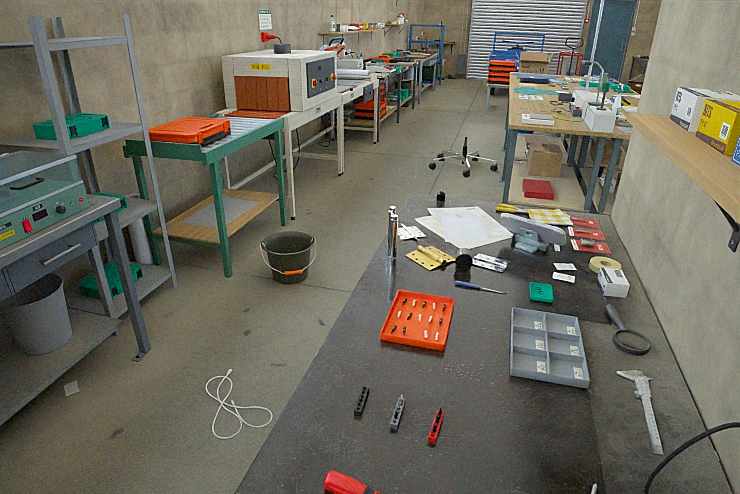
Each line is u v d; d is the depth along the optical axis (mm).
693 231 1036
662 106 1339
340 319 1154
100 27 2532
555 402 908
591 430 844
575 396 923
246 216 3137
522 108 3842
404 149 5668
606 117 3068
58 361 1888
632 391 933
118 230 1950
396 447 811
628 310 1199
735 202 464
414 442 822
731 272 847
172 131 2587
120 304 2393
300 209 3904
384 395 925
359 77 5389
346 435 834
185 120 2842
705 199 994
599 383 956
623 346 1045
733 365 794
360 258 3139
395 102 7413
